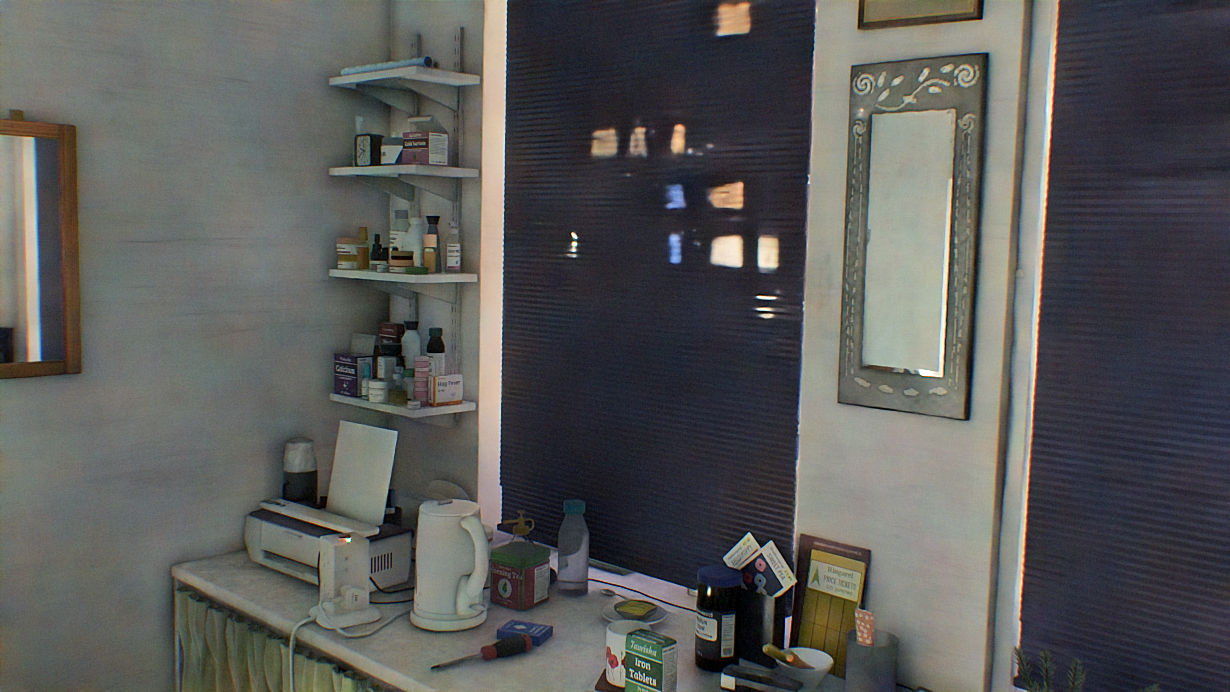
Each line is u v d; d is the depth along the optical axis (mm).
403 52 2855
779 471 2170
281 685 2258
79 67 2315
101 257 2382
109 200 2385
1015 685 1854
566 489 2580
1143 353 1695
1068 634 1805
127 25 2381
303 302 2760
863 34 1949
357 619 2194
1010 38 1770
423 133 2525
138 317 2453
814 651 1987
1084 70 1727
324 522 2427
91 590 2427
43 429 2323
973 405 1847
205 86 2523
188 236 2523
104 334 2401
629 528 2459
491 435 2765
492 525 2794
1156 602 1698
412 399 2676
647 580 2526
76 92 2315
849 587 1997
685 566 2356
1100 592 1759
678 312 2322
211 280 2574
